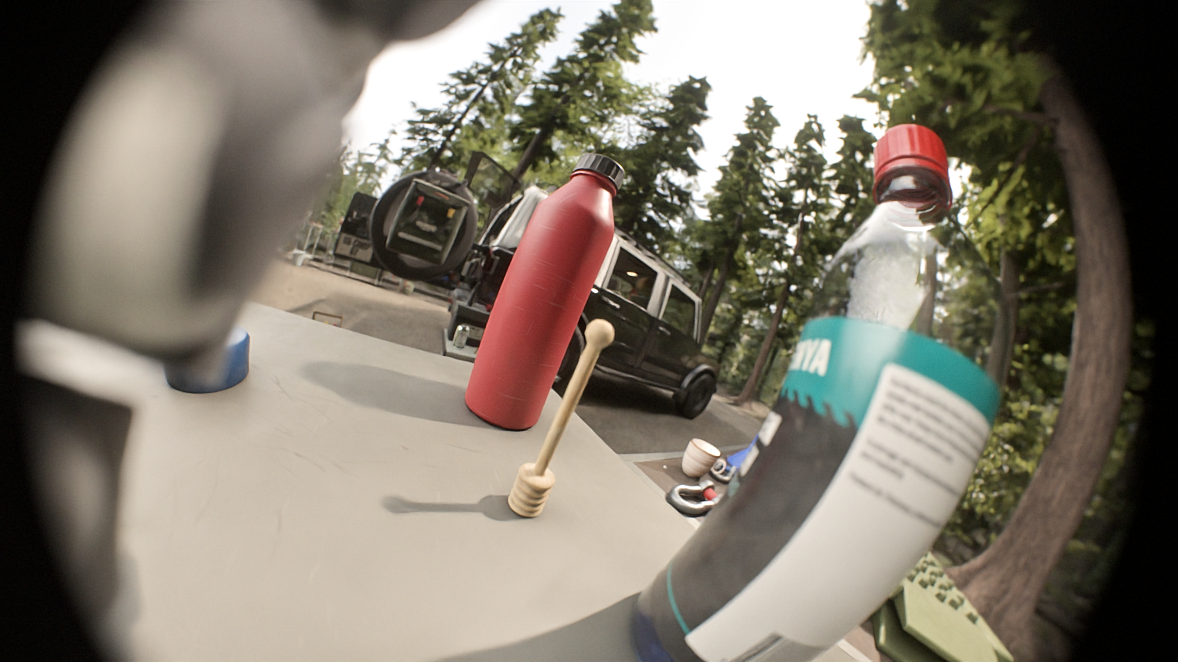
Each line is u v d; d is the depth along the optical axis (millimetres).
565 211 176
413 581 60
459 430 176
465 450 158
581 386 118
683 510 387
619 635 67
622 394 3977
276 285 1582
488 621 58
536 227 184
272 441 64
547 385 220
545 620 67
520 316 189
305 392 108
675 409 4483
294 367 117
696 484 520
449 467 134
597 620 73
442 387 226
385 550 65
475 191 2646
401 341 2178
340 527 60
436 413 181
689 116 8524
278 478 54
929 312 2188
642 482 210
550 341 201
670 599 62
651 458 580
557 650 55
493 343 196
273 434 67
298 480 61
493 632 55
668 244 10972
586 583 93
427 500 103
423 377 224
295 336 147
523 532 113
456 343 1202
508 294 192
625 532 140
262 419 67
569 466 195
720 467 624
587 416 2498
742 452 735
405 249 1229
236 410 56
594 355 115
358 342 214
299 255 2560
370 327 2086
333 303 2106
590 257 193
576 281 194
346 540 57
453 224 1358
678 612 55
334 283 2825
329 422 104
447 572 72
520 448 192
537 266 184
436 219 1272
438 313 4107
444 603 58
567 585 89
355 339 216
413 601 52
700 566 61
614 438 2219
